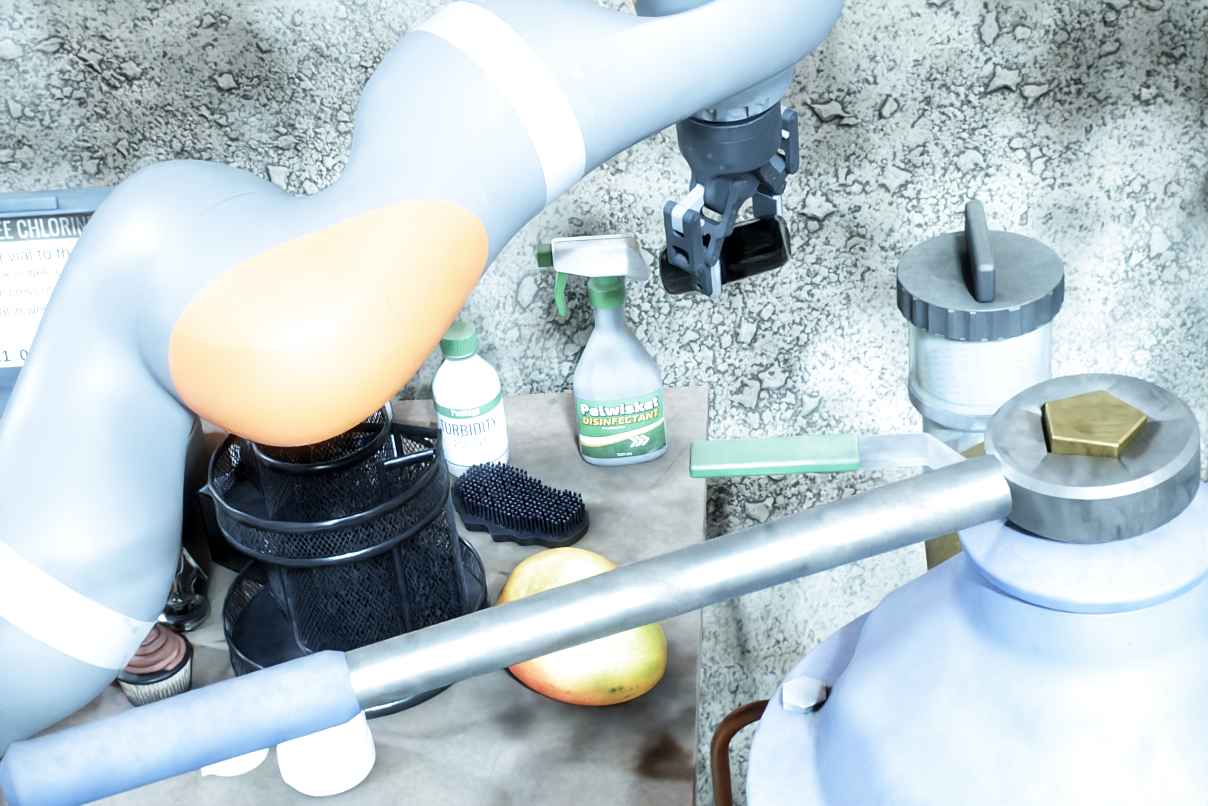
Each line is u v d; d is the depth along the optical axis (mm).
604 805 1557
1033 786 786
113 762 740
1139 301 2482
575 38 1252
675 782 1570
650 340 2549
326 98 2555
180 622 1784
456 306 1220
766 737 918
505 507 1859
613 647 1586
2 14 2533
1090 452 777
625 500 1883
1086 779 783
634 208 2525
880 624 887
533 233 2557
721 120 1423
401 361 1183
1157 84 2425
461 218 1206
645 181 2509
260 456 1620
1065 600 774
